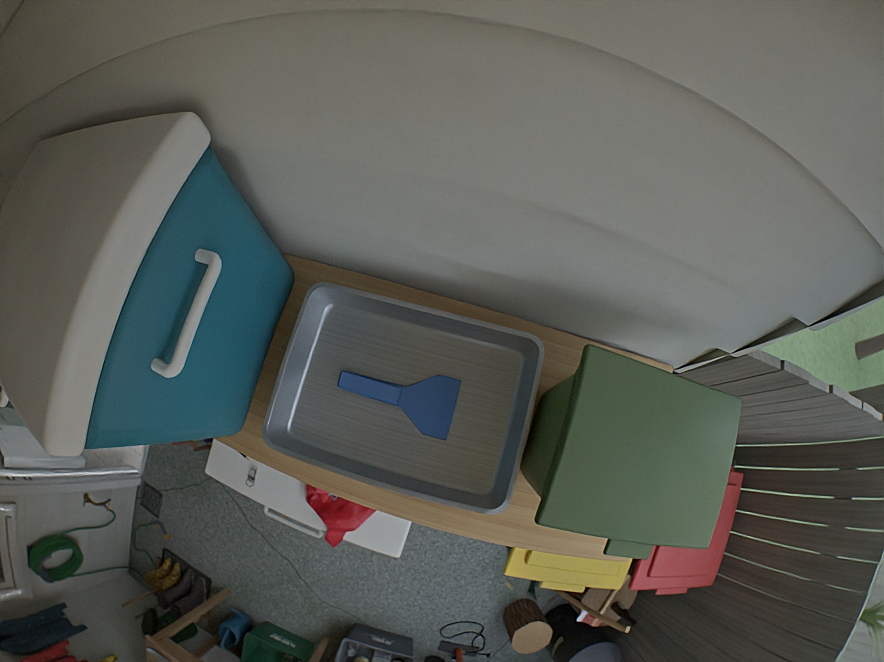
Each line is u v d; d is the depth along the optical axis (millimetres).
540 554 954
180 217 254
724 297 298
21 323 165
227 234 334
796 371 353
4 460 931
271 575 1698
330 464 421
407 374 504
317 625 1605
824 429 531
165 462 1877
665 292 334
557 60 154
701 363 456
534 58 157
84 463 1781
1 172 509
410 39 165
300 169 334
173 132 212
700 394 303
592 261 336
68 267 178
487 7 124
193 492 1830
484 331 481
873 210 91
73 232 187
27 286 175
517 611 1547
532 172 240
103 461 1840
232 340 402
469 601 1675
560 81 166
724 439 288
